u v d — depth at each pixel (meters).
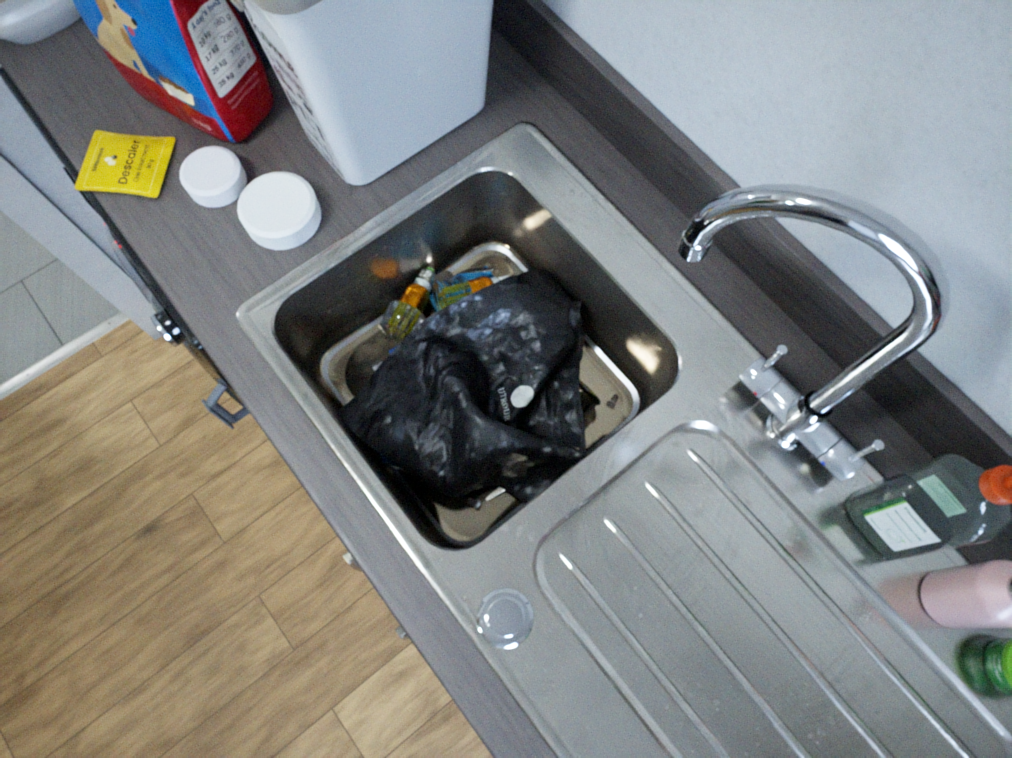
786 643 0.767
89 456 1.765
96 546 1.691
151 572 1.671
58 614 1.639
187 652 1.611
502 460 0.910
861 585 0.789
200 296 0.904
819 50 0.644
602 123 0.968
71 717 1.567
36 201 1.339
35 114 1.083
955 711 0.748
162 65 0.853
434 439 0.923
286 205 0.910
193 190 0.921
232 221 0.941
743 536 0.808
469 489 0.934
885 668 0.759
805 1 0.625
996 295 0.650
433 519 0.969
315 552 1.686
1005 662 0.716
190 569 1.673
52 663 1.604
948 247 0.660
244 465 1.757
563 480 0.821
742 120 0.776
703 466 0.832
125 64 0.909
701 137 0.848
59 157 1.061
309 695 1.581
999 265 0.629
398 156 0.951
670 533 0.809
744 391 0.858
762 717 0.745
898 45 0.581
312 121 0.859
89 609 1.643
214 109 0.900
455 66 0.878
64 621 1.634
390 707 1.573
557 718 0.737
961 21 0.531
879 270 0.747
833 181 0.724
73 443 1.776
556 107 1.004
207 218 0.942
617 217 0.939
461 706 0.743
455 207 1.002
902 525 0.721
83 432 1.786
